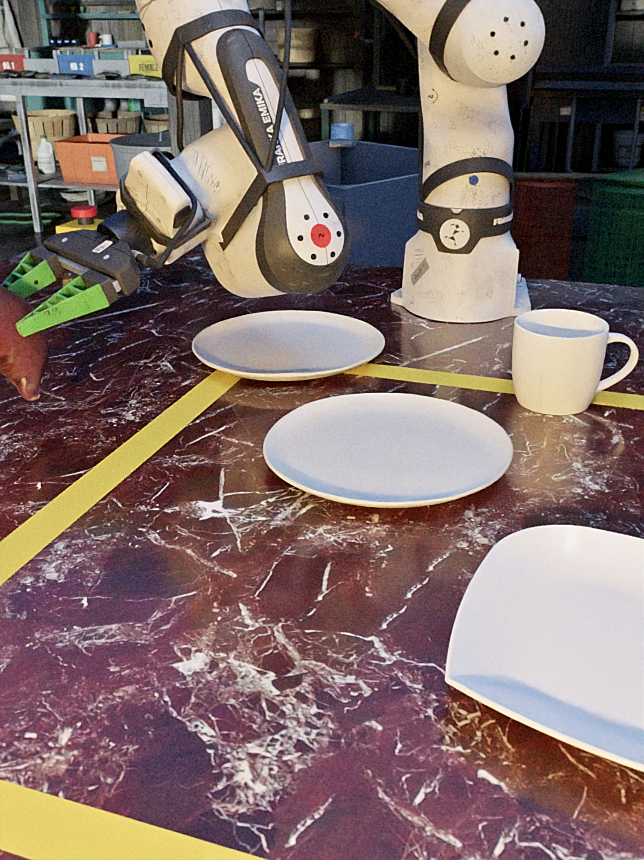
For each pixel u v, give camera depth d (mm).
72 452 832
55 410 918
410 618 605
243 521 719
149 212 888
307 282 892
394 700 534
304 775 483
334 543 689
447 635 588
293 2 7210
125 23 8103
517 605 598
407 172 2825
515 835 447
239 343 1067
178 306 1228
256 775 483
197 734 511
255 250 893
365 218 2290
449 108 1108
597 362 875
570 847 441
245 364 1005
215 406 924
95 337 1117
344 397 897
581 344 855
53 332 1135
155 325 1156
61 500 751
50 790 475
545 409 895
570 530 658
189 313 1200
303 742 505
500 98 1120
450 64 1019
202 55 879
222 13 883
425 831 450
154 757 495
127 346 1087
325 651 575
